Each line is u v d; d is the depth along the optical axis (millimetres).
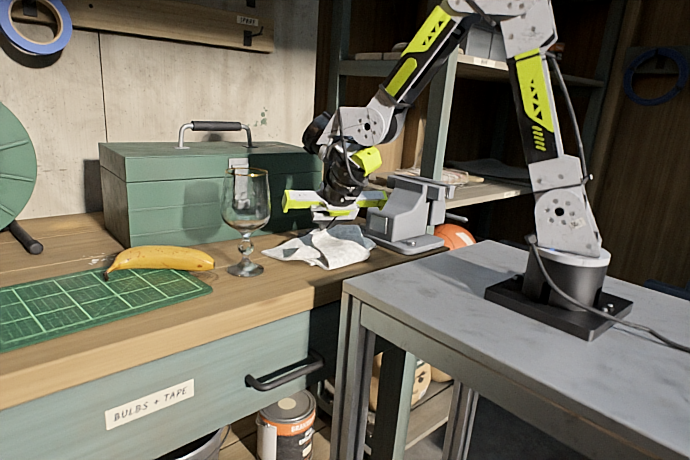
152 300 623
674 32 1639
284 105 1292
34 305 587
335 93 1369
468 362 516
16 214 745
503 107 2040
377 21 1546
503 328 550
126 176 750
